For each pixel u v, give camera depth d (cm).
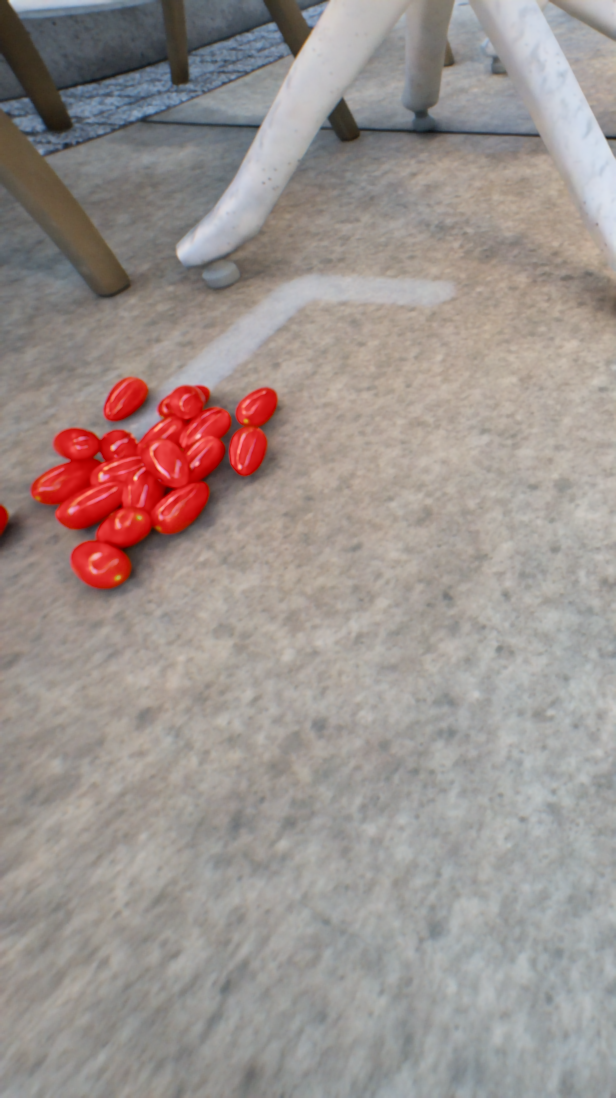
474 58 138.2
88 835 32.5
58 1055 28.0
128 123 125.3
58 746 35.8
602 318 60.9
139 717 36.2
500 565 41.2
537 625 37.9
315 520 45.7
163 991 28.2
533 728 33.6
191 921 29.4
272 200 70.3
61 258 82.6
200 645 39.1
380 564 42.3
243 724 35.2
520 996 26.1
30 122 127.0
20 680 39.0
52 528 47.7
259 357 61.6
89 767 34.7
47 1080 27.7
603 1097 24.3
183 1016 27.6
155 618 40.9
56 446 49.1
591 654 36.2
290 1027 26.7
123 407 55.5
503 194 84.3
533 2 61.3
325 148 104.6
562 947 26.9
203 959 28.5
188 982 28.2
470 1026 25.7
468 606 39.3
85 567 41.7
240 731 35.0
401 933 27.9
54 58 144.8
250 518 46.4
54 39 145.0
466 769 32.4
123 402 55.5
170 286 74.3
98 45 151.7
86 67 149.6
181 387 52.6
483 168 91.6
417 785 32.1
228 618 40.4
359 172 95.1
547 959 26.7
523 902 28.1
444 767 32.6
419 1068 25.4
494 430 50.7
